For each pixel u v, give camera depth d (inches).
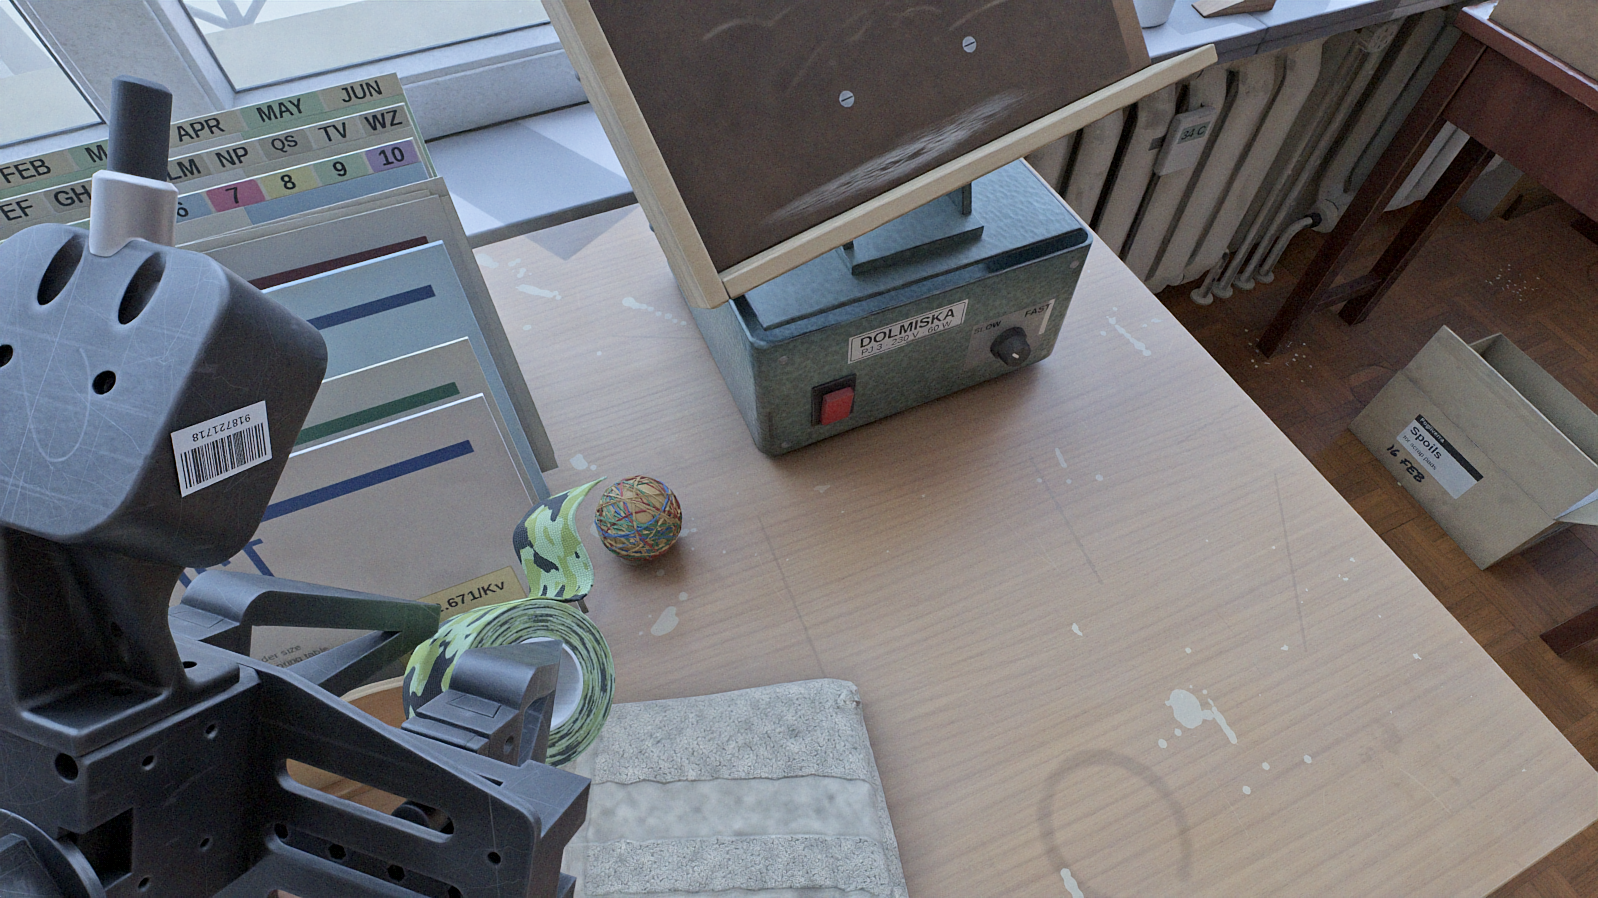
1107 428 25.20
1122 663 20.90
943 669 20.81
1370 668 20.82
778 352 20.31
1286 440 24.98
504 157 32.84
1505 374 57.62
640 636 21.27
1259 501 23.71
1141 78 19.09
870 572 22.37
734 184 18.75
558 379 26.20
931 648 21.13
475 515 16.55
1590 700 48.67
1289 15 39.86
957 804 18.94
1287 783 19.19
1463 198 74.68
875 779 18.49
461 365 16.30
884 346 21.95
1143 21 38.54
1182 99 53.27
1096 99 18.83
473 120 33.64
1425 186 64.98
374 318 17.81
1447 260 71.20
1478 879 17.98
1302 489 23.95
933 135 20.00
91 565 4.85
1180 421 25.37
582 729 10.61
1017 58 20.31
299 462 14.53
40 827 4.94
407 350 18.49
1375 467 58.48
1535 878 43.06
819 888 16.87
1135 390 26.07
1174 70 19.29
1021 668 20.83
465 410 15.25
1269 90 47.09
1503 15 41.65
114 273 4.85
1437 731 19.88
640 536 20.94
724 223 18.85
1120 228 51.40
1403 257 60.24
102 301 4.79
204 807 5.79
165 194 5.01
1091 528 23.18
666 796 17.81
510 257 29.46
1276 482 24.09
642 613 21.63
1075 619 21.60
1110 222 50.89
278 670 6.14
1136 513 23.47
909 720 20.06
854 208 19.51
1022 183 23.28
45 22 25.29
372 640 9.99
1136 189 48.95
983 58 20.04
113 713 4.99
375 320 17.84
